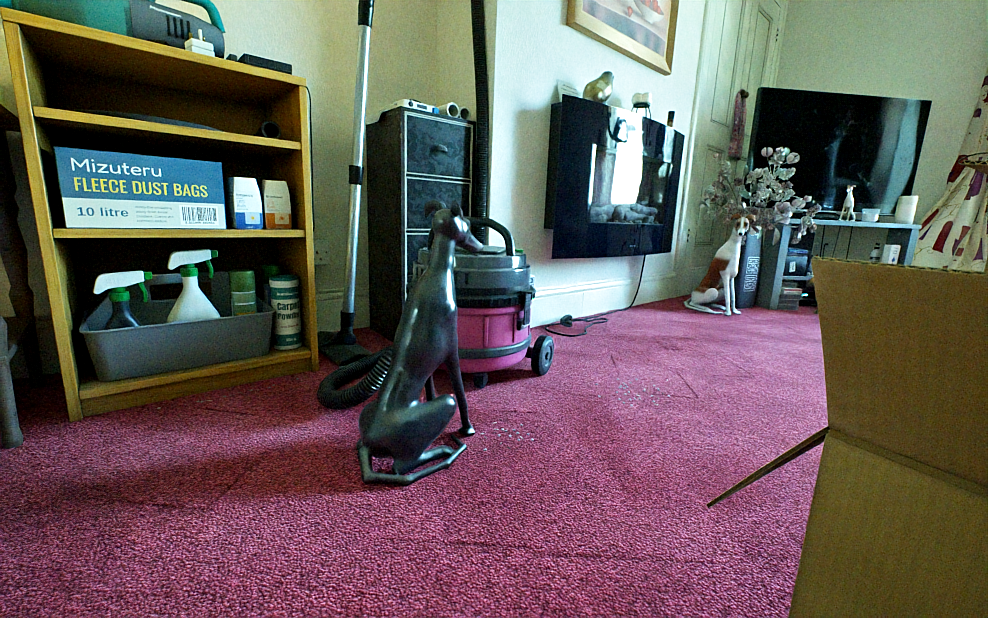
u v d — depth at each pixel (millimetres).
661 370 1284
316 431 850
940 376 232
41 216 767
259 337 1066
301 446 795
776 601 513
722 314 2109
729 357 1438
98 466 709
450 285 776
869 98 2289
